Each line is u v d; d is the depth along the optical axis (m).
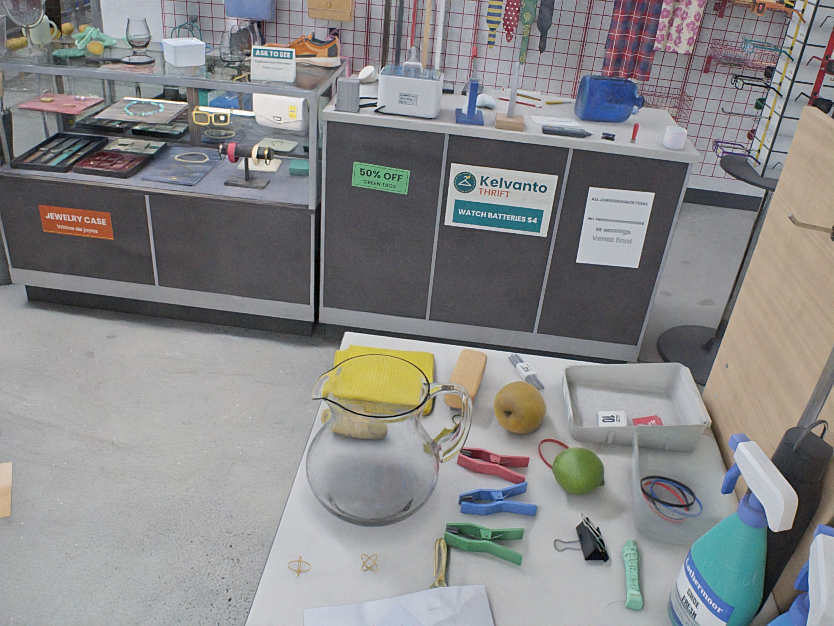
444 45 4.081
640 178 2.294
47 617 1.662
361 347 1.221
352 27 4.080
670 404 1.171
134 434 2.235
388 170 2.368
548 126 2.264
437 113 2.283
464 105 2.470
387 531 0.898
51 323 2.716
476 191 2.370
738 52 3.890
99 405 2.337
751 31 3.865
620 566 0.878
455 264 2.521
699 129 4.140
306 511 0.914
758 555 0.698
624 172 2.290
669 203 2.327
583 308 2.559
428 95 2.238
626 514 0.955
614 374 1.191
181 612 1.713
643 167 2.275
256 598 0.797
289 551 0.858
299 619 0.779
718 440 1.102
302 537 0.878
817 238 0.868
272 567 0.835
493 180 2.345
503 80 4.149
